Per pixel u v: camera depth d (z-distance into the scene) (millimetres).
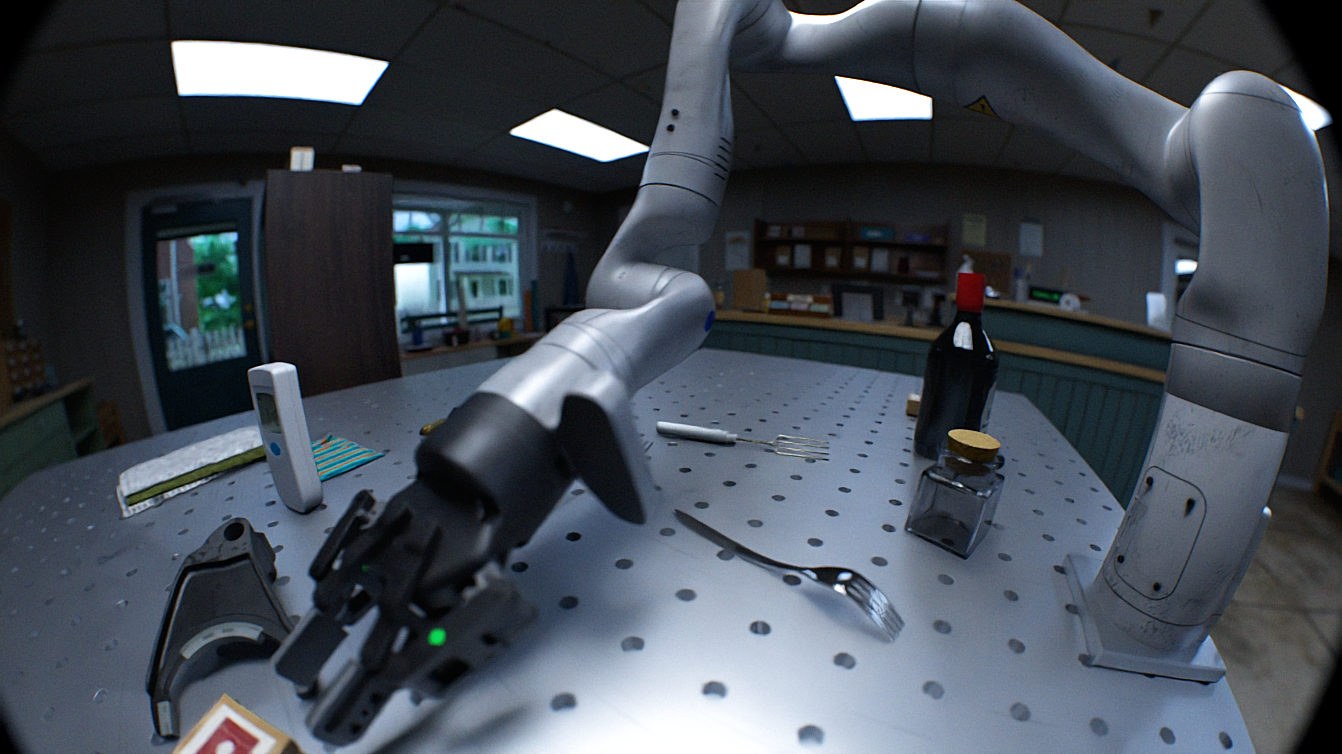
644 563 261
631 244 300
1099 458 1032
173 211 1408
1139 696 81
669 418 571
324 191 748
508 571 245
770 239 3711
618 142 3149
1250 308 54
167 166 1268
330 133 2015
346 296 873
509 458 169
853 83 1806
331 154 2370
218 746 61
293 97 1383
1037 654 139
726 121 271
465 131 2585
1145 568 113
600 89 2150
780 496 353
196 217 1603
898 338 1486
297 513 276
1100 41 639
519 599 131
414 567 135
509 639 132
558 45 1593
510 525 163
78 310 918
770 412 601
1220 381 76
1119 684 95
